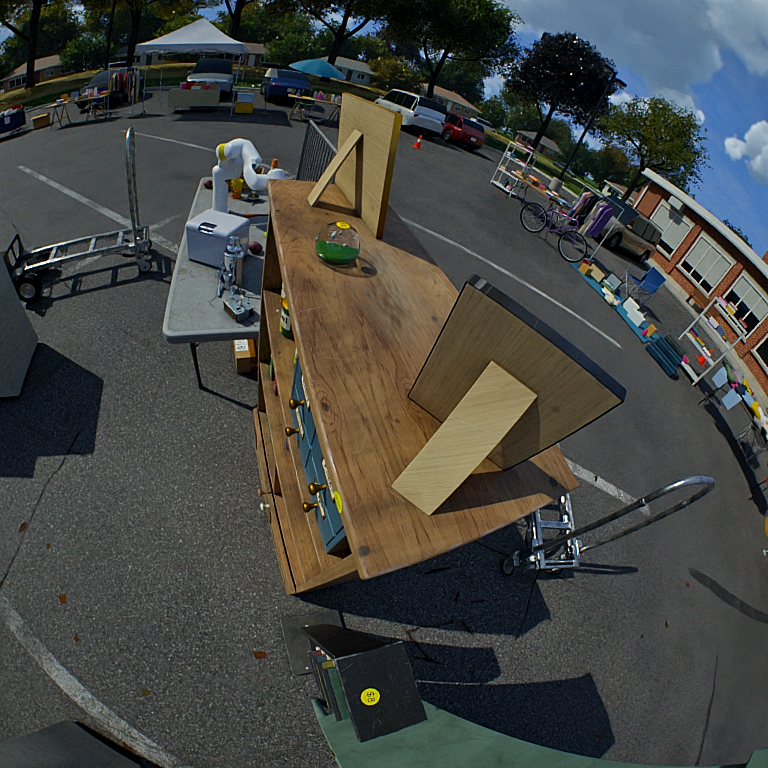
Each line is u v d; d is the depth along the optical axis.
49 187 2.777
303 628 1.076
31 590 0.730
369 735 0.341
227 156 1.246
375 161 0.503
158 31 23.349
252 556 1.309
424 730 0.512
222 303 1.273
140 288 2.136
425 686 1.071
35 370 1.408
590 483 2.177
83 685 0.577
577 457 2.320
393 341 0.408
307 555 0.758
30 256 1.651
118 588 0.968
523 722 0.952
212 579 1.174
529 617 1.402
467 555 1.597
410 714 0.383
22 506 0.946
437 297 0.508
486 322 0.220
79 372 1.543
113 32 21.276
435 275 0.554
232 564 1.252
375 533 0.250
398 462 0.301
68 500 1.101
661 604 1.539
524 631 1.340
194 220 1.270
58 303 1.774
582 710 0.987
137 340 1.844
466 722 0.495
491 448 0.245
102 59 23.134
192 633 0.978
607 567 1.706
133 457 1.392
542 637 1.323
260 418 1.336
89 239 1.969
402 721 0.371
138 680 0.727
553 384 0.213
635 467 2.455
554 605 1.471
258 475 1.582
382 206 0.531
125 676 0.711
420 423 0.338
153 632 0.909
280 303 0.869
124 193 3.026
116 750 0.420
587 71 17.398
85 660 0.667
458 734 0.448
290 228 0.526
